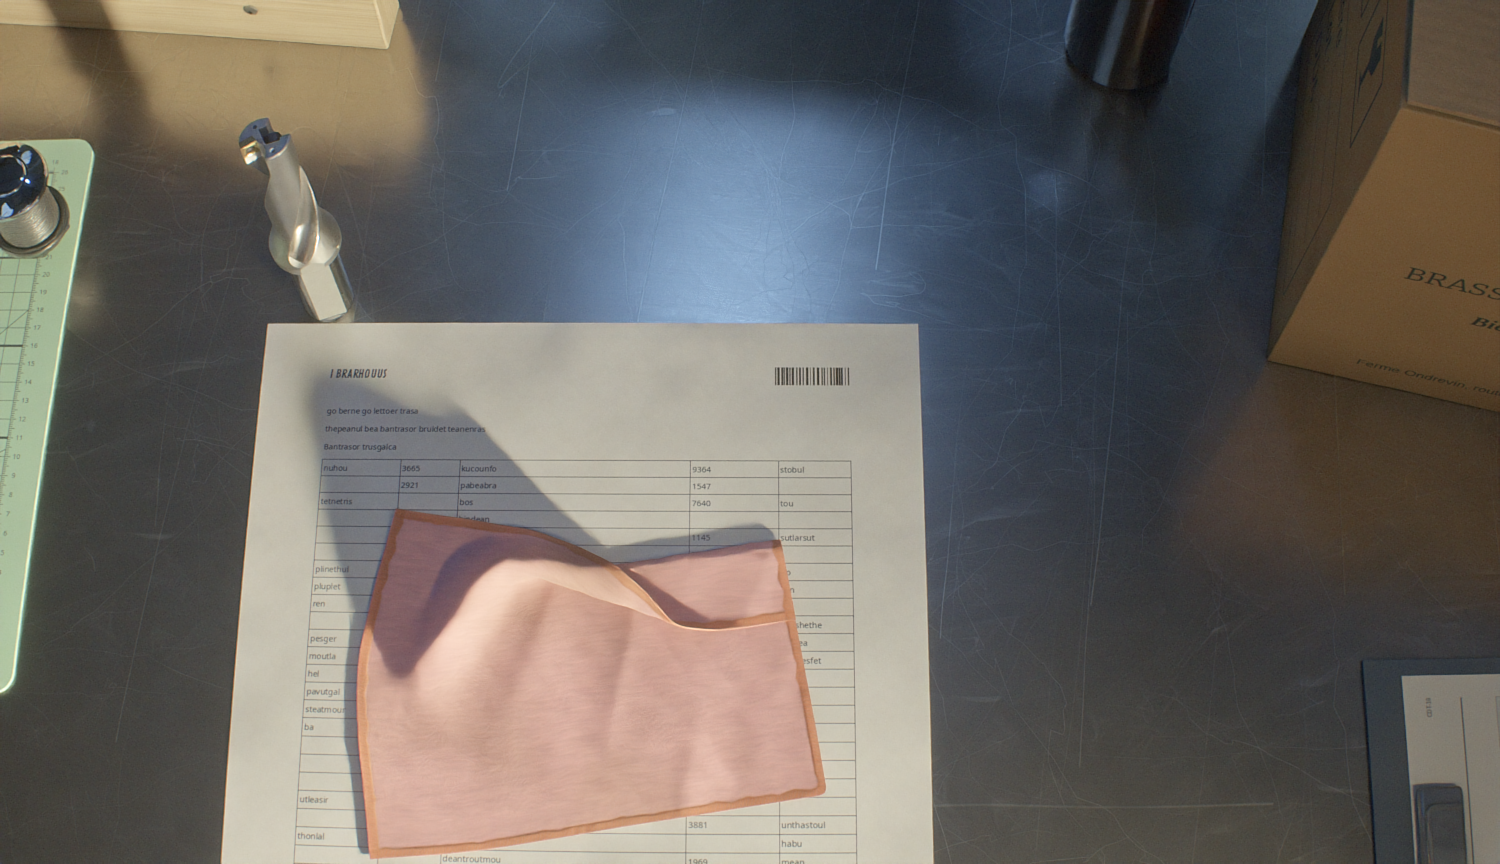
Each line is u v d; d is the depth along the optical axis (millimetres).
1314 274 895
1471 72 763
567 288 994
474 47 1049
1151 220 1011
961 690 917
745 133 1029
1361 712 912
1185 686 918
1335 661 922
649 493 953
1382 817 890
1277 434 967
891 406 971
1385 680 915
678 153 1024
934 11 1059
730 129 1030
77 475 954
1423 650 924
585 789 896
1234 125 1034
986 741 908
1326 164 911
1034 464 960
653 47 1049
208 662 919
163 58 1047
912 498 953
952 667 921
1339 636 927
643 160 1022
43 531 943
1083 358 981
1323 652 924
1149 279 998
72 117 1033
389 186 1016
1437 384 961
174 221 1009
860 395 973
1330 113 925
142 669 917
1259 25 1059
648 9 1058
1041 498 953
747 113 1034
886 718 911
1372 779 897
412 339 983
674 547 942
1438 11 774
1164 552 943
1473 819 889
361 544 942
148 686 914
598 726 908
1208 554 943
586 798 895
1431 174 799
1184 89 1042
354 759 902
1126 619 930
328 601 931
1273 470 959
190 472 955
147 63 1046
